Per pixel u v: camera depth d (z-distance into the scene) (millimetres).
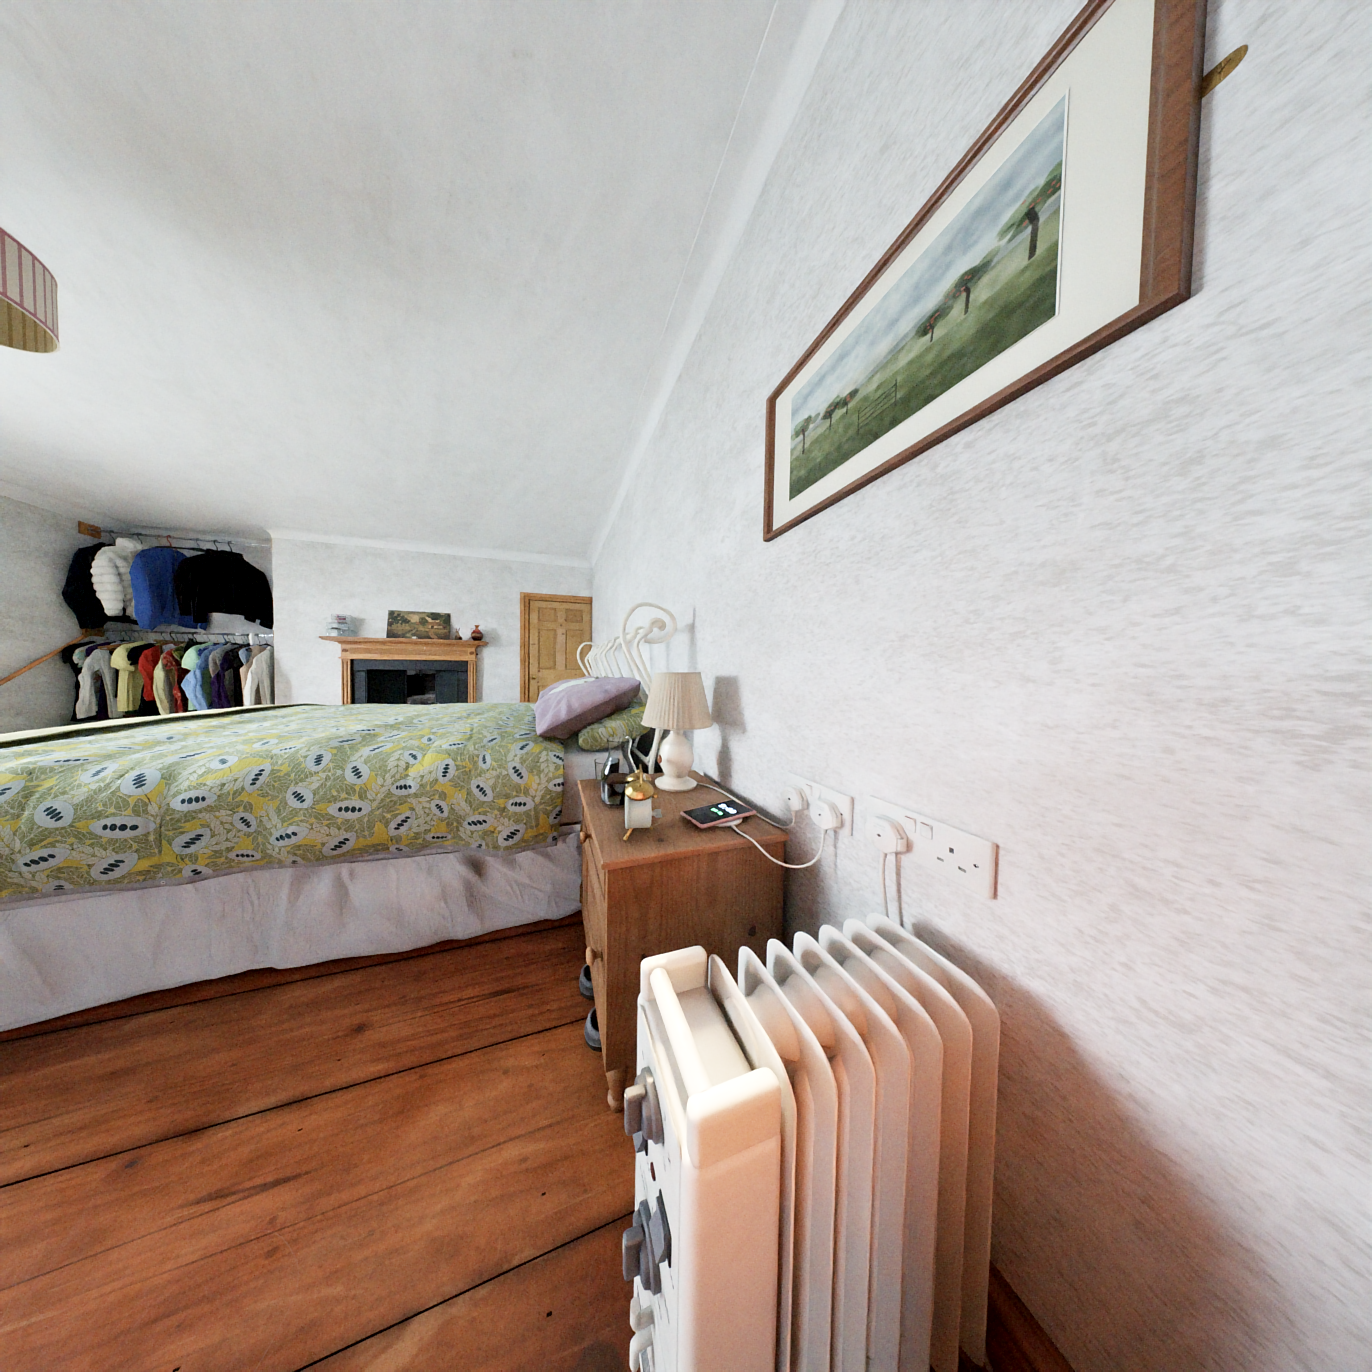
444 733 1099
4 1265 424
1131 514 278
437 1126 556
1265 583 226
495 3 585
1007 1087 351
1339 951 205
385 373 1317
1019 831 343
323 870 859
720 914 601
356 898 855
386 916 863
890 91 476
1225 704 239
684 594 1181
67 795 707
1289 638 219
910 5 450
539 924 1000
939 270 410
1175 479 259
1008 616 352
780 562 696
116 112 703
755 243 785
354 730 1071
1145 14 269
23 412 1532
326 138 735
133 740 940
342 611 2948
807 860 621
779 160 705
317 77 659
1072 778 309
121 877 711
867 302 503
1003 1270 353
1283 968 220
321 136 732
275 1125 556
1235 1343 235
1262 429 227
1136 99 273
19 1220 458
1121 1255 281
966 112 389
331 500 2310
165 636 2874
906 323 447
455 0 582
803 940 394
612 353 1227
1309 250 214
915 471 442
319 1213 466
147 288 1028
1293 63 218
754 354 787
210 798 752
